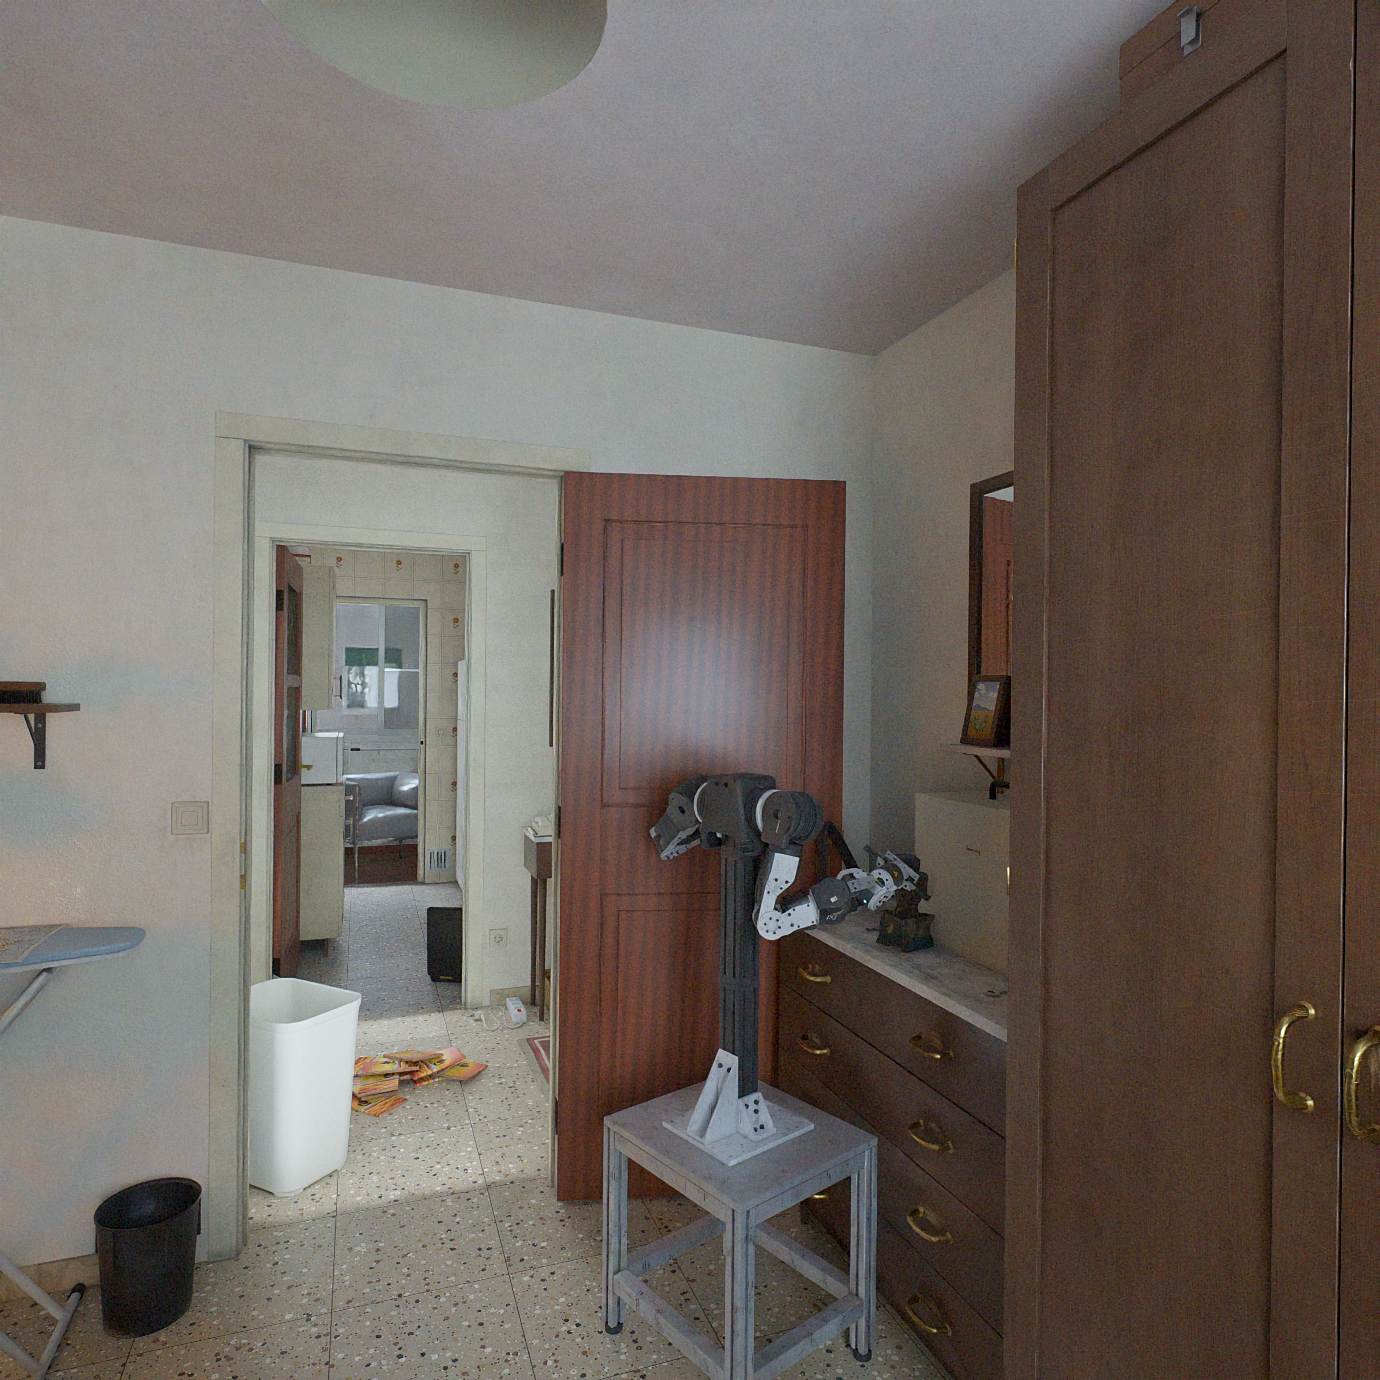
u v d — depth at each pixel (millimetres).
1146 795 1142
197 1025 2214
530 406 2490
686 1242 2115
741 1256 1667
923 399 2620
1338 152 916
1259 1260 994
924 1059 1801
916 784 2636
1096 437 1226
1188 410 1089
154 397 2173
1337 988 910
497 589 4038
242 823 2246
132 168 1870
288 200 1986
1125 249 1182
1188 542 1088
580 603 2483
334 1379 1848
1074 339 1265
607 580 2500
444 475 3954
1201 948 1066
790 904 1813
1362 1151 886
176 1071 2199
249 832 2286
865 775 2871
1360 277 895
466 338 2428
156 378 2174
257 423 2241
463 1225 2382
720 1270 2209
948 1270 1722
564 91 1614
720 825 1925
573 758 2483
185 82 1601
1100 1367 1205
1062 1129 1273
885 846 2788
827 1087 2175
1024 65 1535
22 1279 1963
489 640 4027
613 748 2504
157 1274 1970
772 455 2749
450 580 6579
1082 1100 1239
